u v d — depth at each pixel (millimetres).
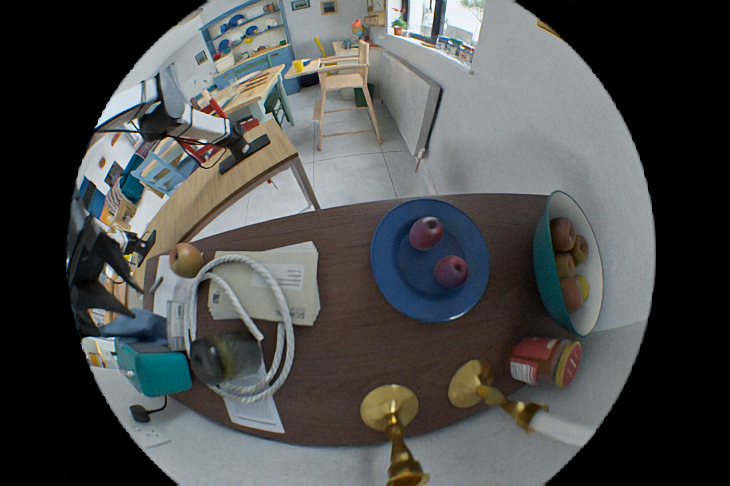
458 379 212
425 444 171
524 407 85
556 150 254
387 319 254
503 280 263
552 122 218
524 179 439
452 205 285
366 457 163
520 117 338
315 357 239
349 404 214
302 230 301
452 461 109
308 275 270
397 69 932
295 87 1856
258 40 998
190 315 246
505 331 235
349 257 285
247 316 248
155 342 197
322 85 920
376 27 989
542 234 192
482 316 247
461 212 282
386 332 249
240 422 190
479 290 242
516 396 191
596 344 113
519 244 282
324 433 195
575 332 120
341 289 270
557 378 93
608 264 136
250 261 268
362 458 161
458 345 236
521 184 461
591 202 180
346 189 1323
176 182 935
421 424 196
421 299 247
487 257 257
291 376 229
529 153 373
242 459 109
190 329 237
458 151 809
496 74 315
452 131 794
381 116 1636
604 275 151
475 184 751
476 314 249
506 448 82
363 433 195
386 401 204
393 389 215
